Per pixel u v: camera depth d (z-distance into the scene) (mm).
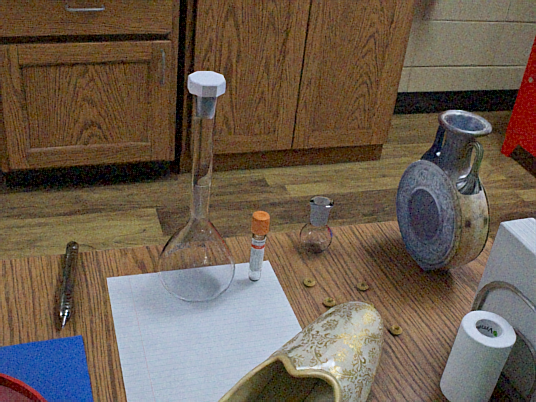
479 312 549
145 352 576
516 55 2893
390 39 2179
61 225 1959
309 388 546
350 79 2227
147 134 2051
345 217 2143
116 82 1929
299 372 490
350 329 560
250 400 524
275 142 2268
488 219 654
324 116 2278
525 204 2326
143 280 657
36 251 1844
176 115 2241
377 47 2190
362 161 2475
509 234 562
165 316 617
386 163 2480
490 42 2814
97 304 622
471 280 708
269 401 530
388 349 609
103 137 2012
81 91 1912
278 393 538
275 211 2134
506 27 2796
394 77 2264
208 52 2017
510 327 536
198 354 581
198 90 529
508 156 2631
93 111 1957
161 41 1894
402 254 737
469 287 698
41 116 1916
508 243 565
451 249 657
